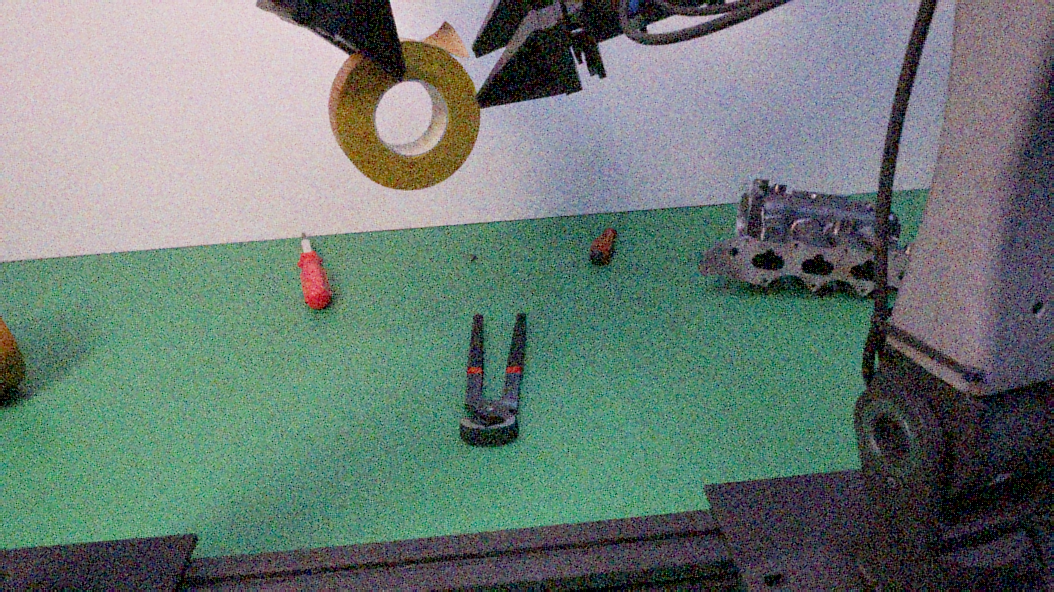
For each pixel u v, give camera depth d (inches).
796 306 27.98
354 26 20.50
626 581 15.76
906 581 13.00
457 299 29.92
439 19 31.54
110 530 19.27
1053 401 11.56
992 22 9.34
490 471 20.65
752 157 36.39
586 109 34.31
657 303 28.76
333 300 30.41
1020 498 12.62
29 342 28.56
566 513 19.06
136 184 34.38
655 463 20.58
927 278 11.35
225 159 34.11
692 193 37.20
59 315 30.49
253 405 24.05
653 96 34.24
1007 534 12.55
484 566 15.81
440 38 23.44
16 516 19.89
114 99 32.15
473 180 35.78
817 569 14.55
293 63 32.01
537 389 24.05
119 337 28.55
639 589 16.10
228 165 34.28
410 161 23.51
